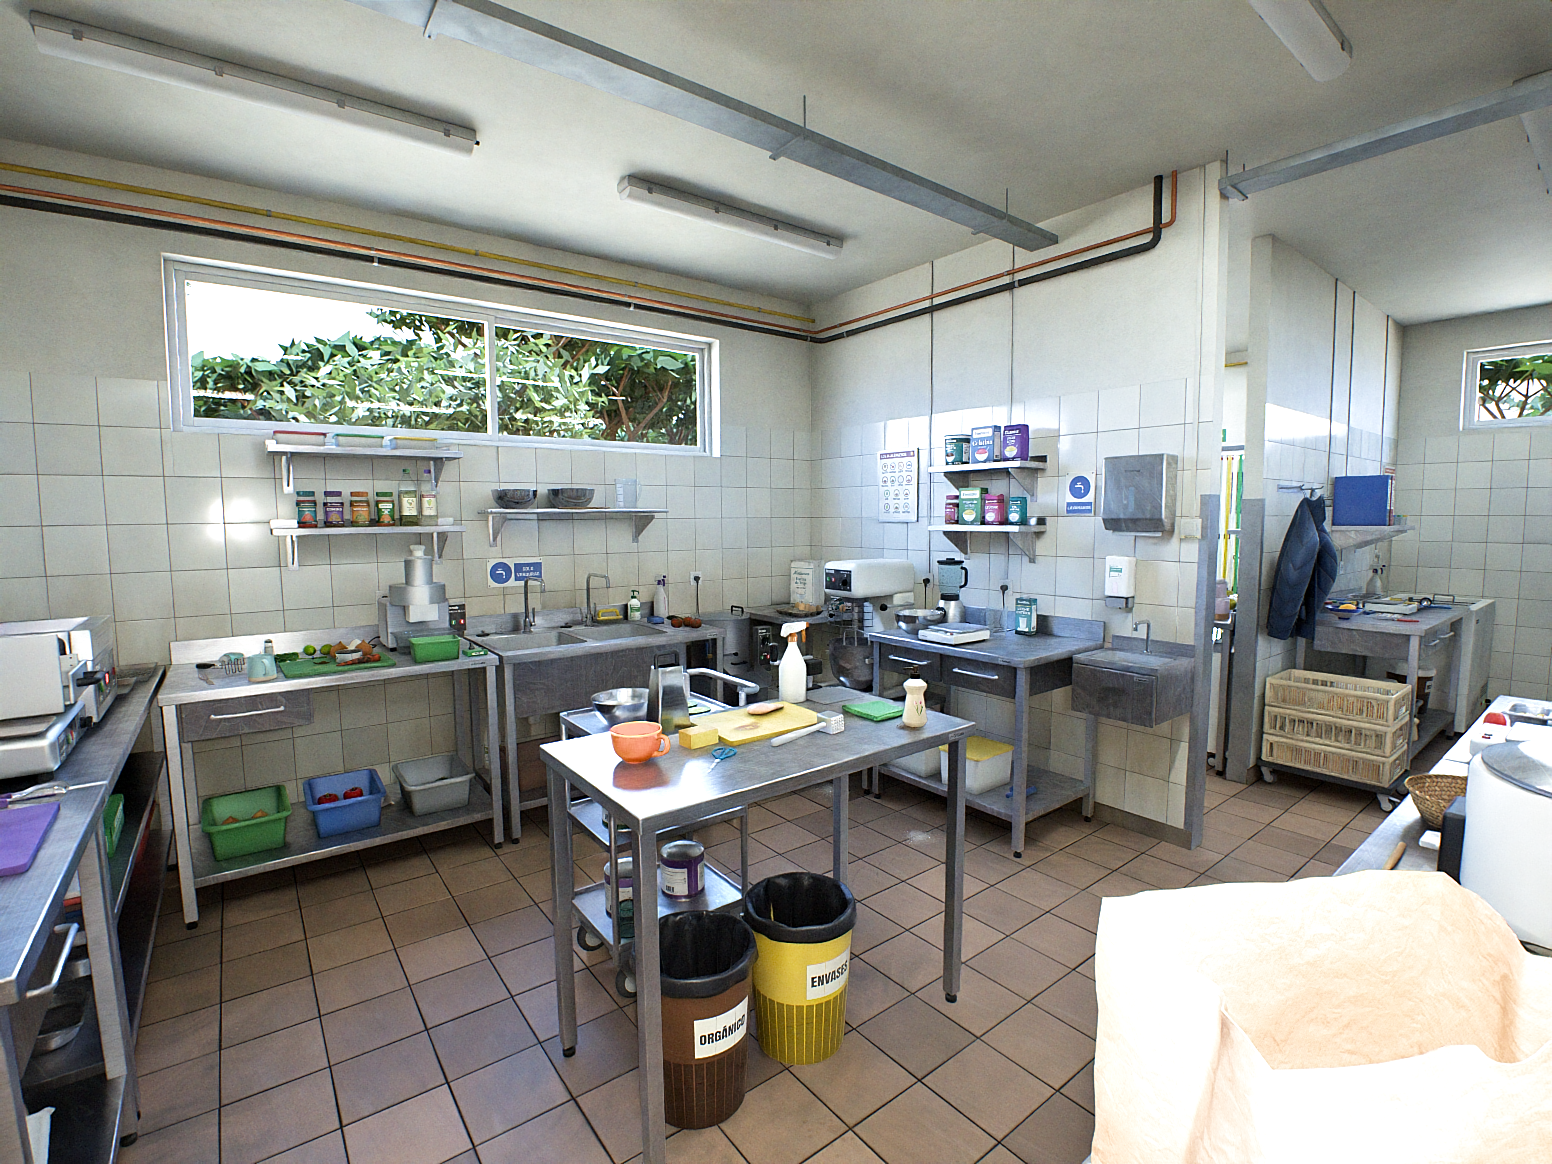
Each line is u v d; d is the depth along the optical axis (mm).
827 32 2154
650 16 2075
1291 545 3772
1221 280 2987
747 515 4829
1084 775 3503
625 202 3346
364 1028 2084
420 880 2973
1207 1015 393
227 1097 1809
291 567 3272
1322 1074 313
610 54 2072
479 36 1945
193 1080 1862
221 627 3129
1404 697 3618
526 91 2441
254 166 2903
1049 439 3635
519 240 3788
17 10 1921
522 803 3320
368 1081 1880
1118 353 3325
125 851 2051
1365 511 4407
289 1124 1732
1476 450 5178
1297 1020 490
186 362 3068
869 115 2620
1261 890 477
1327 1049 495
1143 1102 431
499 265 3750
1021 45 2210
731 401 4693
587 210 3428
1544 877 899
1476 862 1007
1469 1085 323
